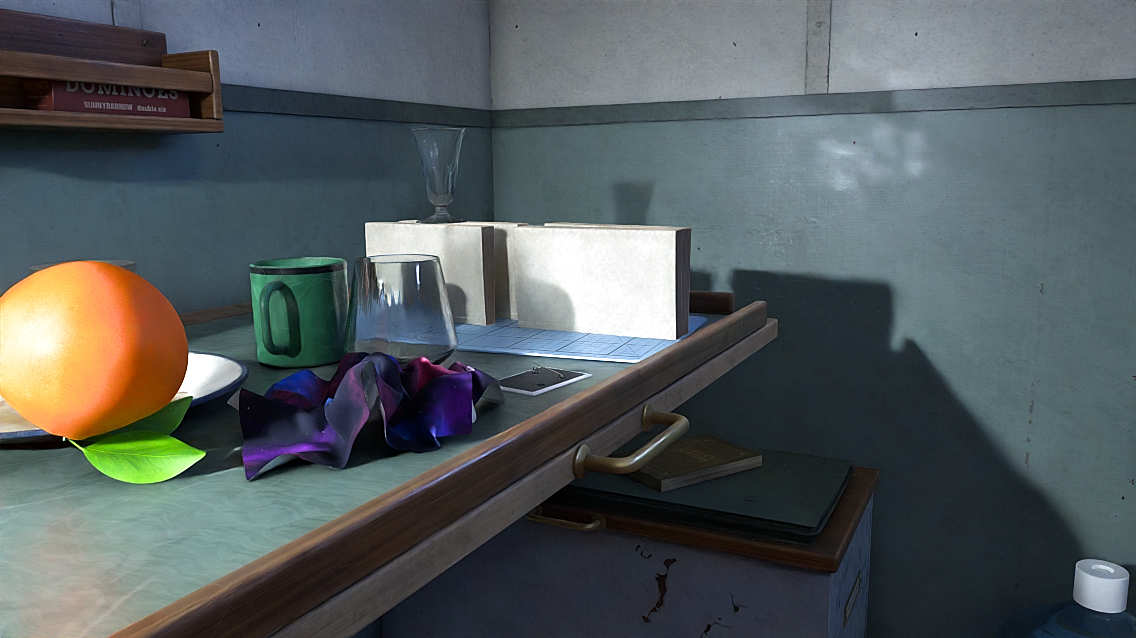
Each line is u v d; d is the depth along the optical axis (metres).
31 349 0.436
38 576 0.368
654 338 0.847
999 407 1.308
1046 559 1.312
